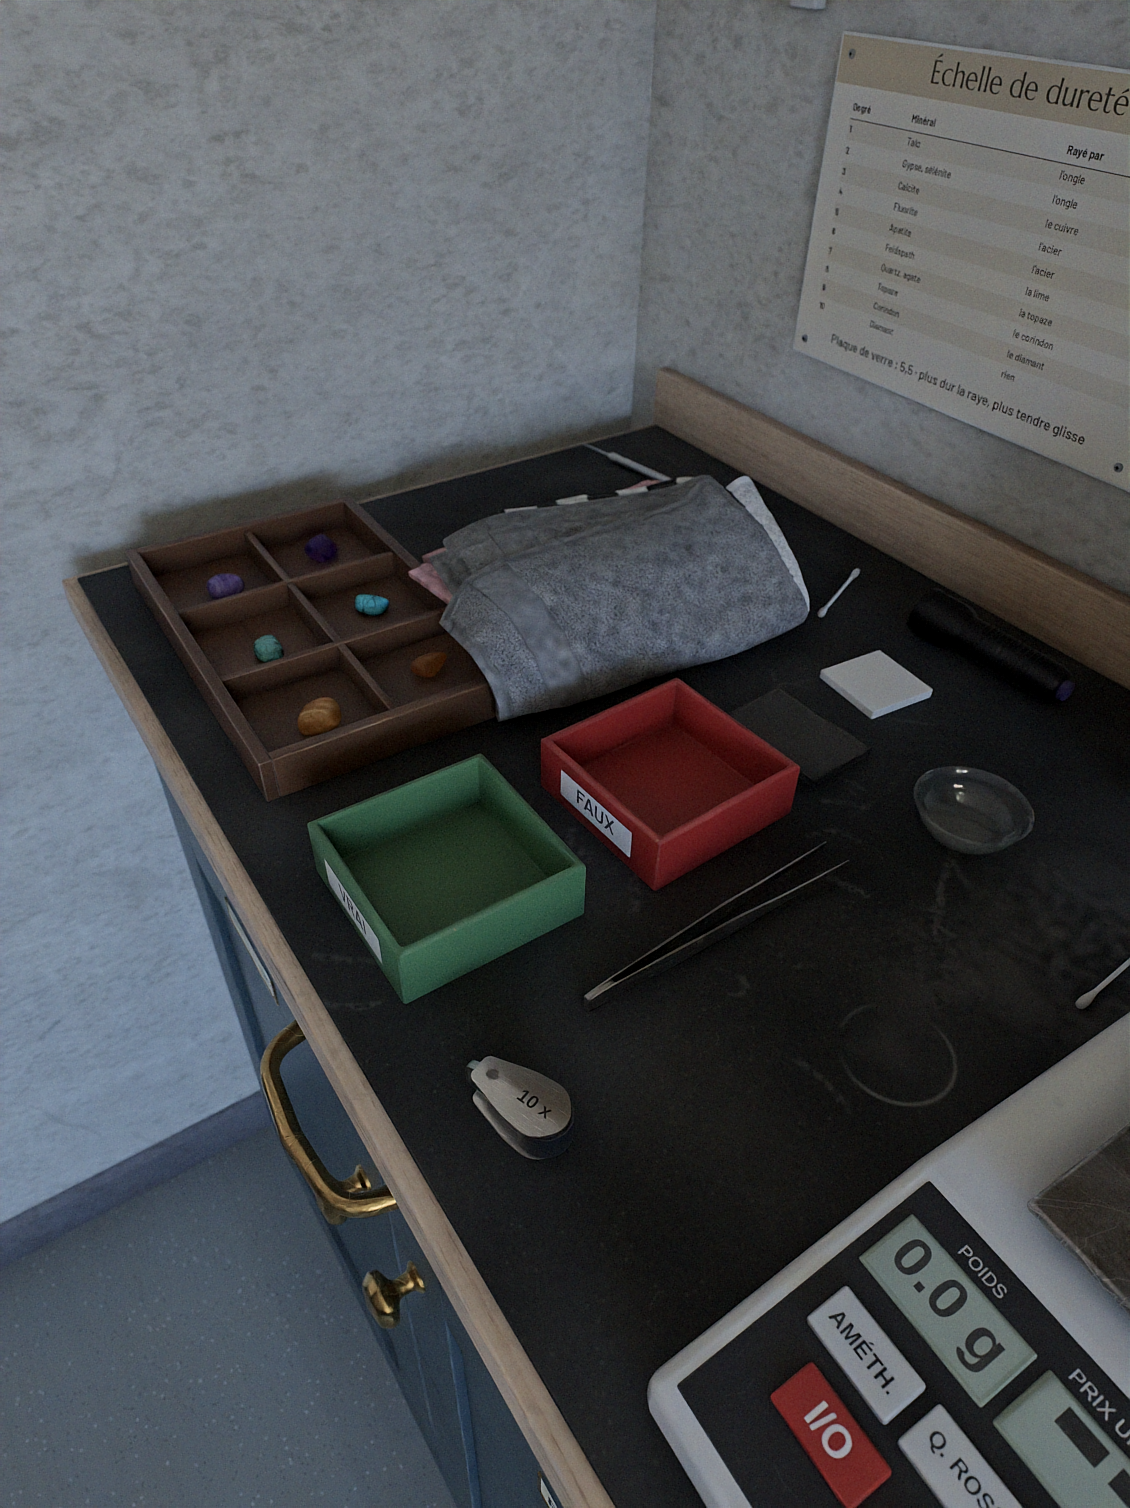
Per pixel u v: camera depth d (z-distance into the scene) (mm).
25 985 999
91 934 1010
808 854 530
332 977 473
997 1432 301
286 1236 1228
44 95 630
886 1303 329
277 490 861
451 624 633
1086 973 483
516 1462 597
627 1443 333
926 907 512
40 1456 1052
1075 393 635
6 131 629
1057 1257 332
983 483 718
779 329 826
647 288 944
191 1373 1114
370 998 464
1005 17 595
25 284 678
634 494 740
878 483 774
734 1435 312
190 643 629
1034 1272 328
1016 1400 305
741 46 759
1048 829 557
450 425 921
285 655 658
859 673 655
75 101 640
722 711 575
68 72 630
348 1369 1119
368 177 764
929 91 645
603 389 995
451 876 516
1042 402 655
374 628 684
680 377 929
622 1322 361
